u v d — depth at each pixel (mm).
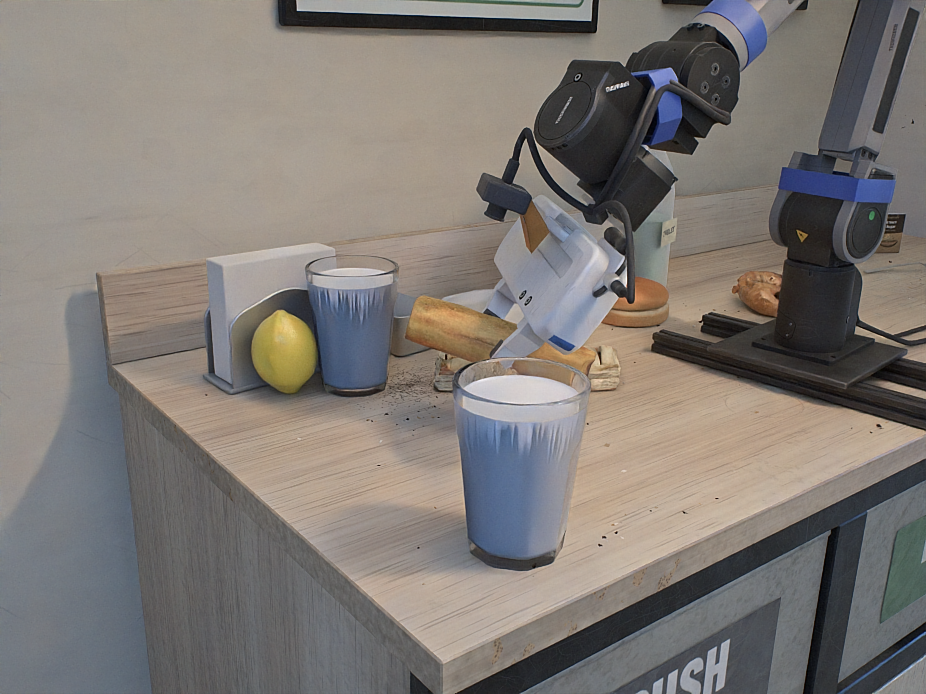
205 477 729
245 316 807
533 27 1120
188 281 907
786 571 722
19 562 924
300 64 964
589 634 572
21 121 818
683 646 657
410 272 1070
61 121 838
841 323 852
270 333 781
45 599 952
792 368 830
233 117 935
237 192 959
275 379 791
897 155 1606
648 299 1025
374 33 1007
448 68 1078
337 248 1001
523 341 681
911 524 844
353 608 546
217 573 749
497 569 557
